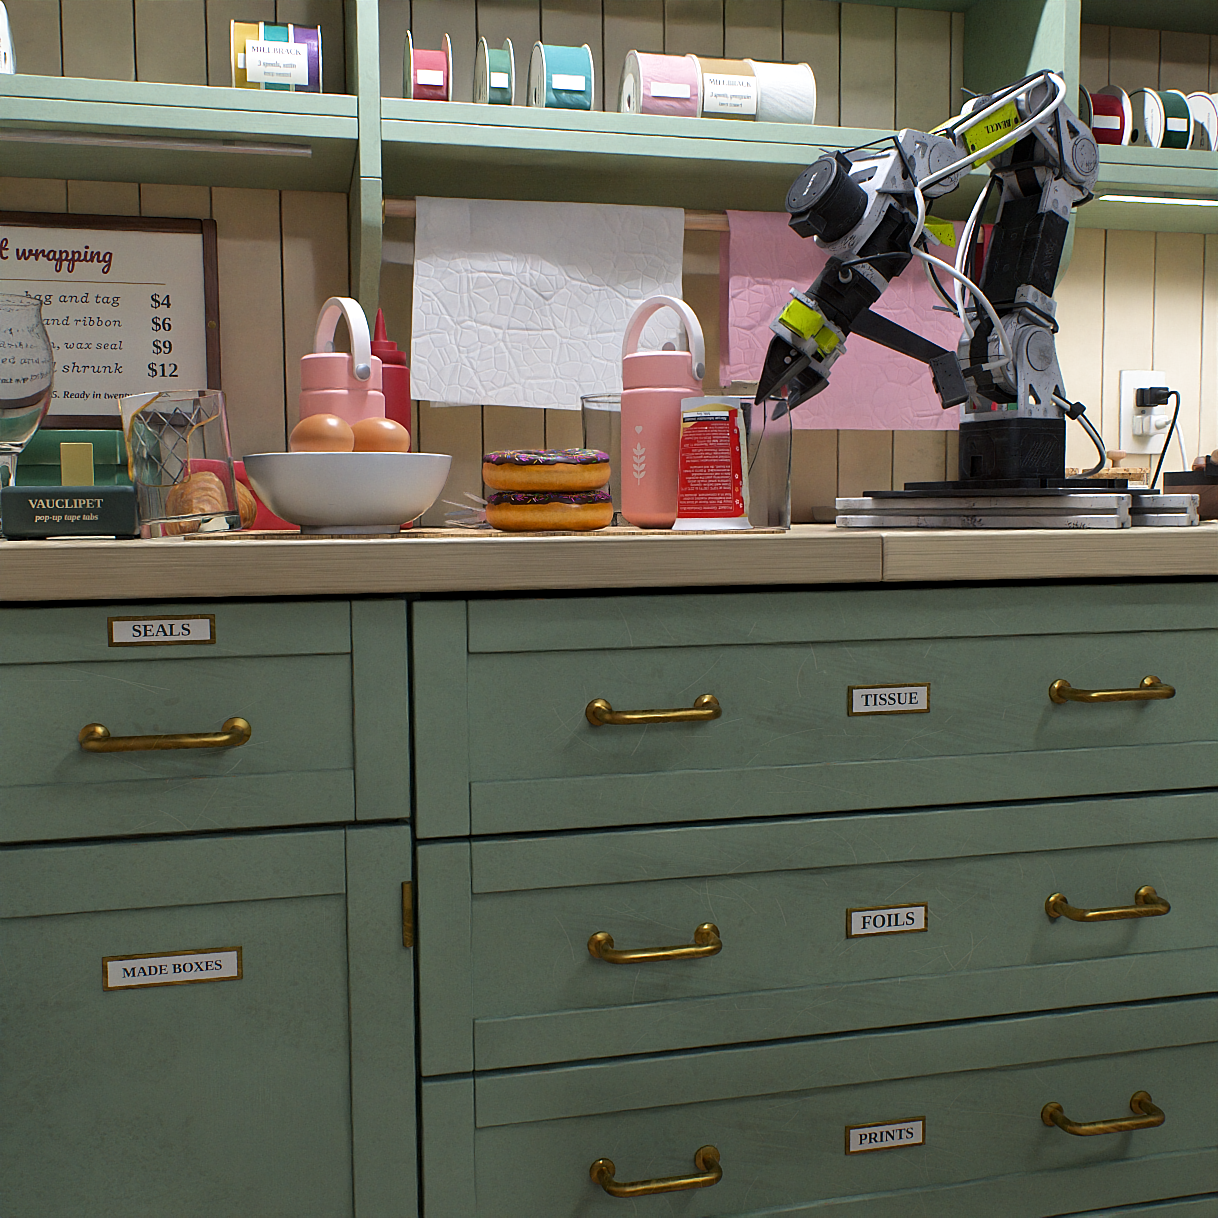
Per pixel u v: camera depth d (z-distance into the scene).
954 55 1.711
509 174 1.462
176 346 1.507
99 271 1.482
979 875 1.124
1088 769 1.135
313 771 0.982
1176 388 1.822
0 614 0.922
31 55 1.456
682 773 1.049
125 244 1.487
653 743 1.048
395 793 0.996
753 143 1.417
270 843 0.977
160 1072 0.976
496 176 1.470
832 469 1.712
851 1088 1.110
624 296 1.446
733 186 1.525
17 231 1.460
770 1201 1.100
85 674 0.944
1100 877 1.152
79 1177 0.968
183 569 0.926
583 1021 1.044
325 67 1.530
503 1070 1.041
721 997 1.071
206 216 1.511
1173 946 1.175
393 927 1.003
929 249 1.520
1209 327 1.828
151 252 1.494
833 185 1.087
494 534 1.007
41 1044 0.955
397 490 0.991
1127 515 1.122
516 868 1.022
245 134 1.299
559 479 1.012
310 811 0.982
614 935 1.051
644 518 1.141
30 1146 0.958
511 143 1.356
